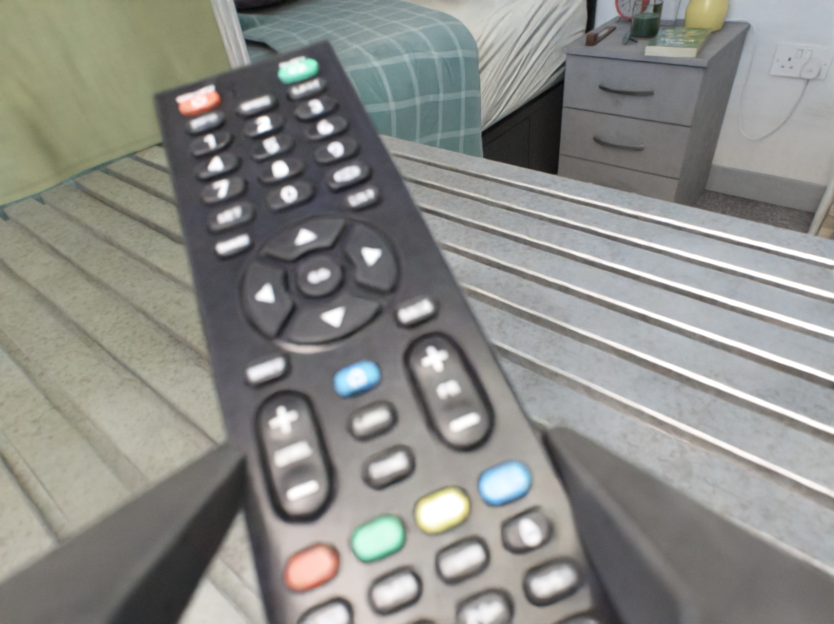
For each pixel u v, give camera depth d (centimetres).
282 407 9.3
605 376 30.4
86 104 60.0
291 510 8.4
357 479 8.7
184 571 6.5
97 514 27.0
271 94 14.3
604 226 42.1
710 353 30.9
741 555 5.4
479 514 8.2
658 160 160.9
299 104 14.0
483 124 150.3
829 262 36.1
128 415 32.0
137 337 37.6
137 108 63.5
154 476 28.4
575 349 32.3
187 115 14.3
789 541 22.5
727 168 184.8
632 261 38.3
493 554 7.9
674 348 31.5
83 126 60.7
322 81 14.2
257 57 124.7
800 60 156.1
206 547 7.2
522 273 39.2
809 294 34.4
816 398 27.8
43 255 48.0
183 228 12.1
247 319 10.6
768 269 36.0
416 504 8.4
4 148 55.3
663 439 26.9
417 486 8.5
